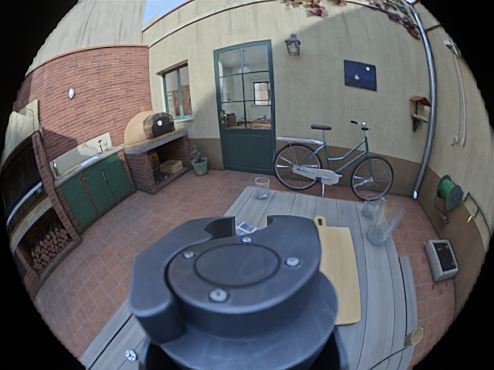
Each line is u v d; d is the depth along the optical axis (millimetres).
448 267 466
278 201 817
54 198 906
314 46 1510
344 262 436
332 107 1850
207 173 2978
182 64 2478
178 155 3106
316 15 1213
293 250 50
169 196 2329
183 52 2158
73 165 1551
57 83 759
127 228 1661
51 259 712
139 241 1488
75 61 901
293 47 1507
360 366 118
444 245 703
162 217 1883
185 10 1642
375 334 191
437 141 1117
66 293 542
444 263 538
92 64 1291
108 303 735
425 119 1096
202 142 2938
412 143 1479
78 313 449
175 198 2273
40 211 655
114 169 2001
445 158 953
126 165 2237
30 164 608
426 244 913
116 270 1085
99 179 1747
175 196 2323
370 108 1613
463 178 567
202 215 1914
